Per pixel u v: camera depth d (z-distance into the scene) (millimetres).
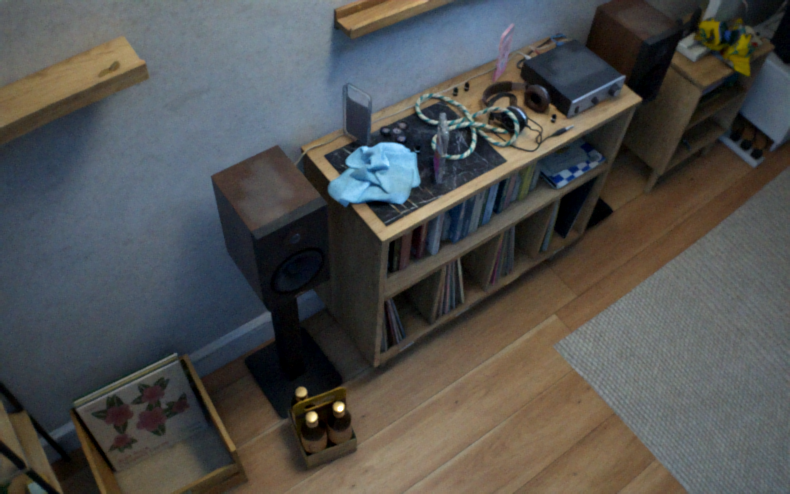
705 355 2355
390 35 1670
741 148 2955
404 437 2136
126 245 1605
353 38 1493
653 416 2212
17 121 1056
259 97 1549
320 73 1616
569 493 2055
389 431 2144
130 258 1644
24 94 1110
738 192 2840
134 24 1215
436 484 2053
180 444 2059
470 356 2316
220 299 2003
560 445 2146
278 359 2244
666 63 2091
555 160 2100
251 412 2151
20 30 1074
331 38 1557
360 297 1912
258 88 1527
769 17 3168
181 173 1560
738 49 2323
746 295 2516
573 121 1864
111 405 1842
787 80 2747
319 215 1521
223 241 1828
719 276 2560
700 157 2947
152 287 1772
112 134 1358
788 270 2601
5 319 1504
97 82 1111
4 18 1040
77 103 1111
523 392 2249
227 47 1392
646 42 1939
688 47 2343
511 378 2276
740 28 2319
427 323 2195
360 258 1773
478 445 2134
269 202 1502
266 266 1531
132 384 1845
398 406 2196
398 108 1848
